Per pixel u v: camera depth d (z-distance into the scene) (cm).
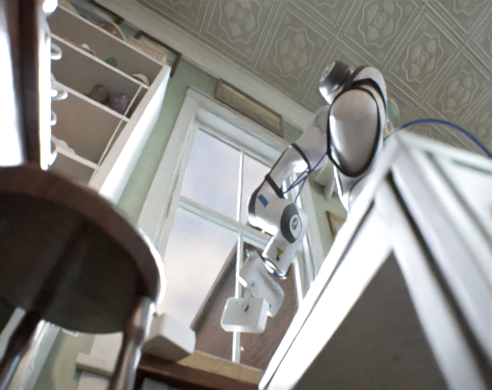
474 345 11.1
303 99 280.5
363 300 20.2
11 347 28.9
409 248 15.2
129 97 132.0
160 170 140.3
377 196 19.1
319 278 26.9
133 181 129.5
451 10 230.9
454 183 15.4
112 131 110.7
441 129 295.5
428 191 14.4
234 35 247.6
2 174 21.8
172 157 151.0
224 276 397.2
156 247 120.2
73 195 22.8
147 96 125.1
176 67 214.8
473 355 10.7
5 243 25.0
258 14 237.7
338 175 59.7
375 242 18.9
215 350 361.1
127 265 26.6
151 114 137.6
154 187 131.4
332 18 238.2
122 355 25.1
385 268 18.1
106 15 206.1
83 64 123.1
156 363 45.1
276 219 76.9
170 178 140.5
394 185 18.3
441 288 12.9
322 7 233.5
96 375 76.8
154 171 140.5
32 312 31.7
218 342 359.2
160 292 31.3
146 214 119.7
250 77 266.0
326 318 24.5
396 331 30.7
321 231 186.0
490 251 11.7
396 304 27.5
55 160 84.8
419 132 298.3
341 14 236.2
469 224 12.7
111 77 126.5
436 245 13.3
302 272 161.2
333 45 250.8
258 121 232.5
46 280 28.2
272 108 267.8
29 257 26.1
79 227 23.8
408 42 247.1
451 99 276.2
